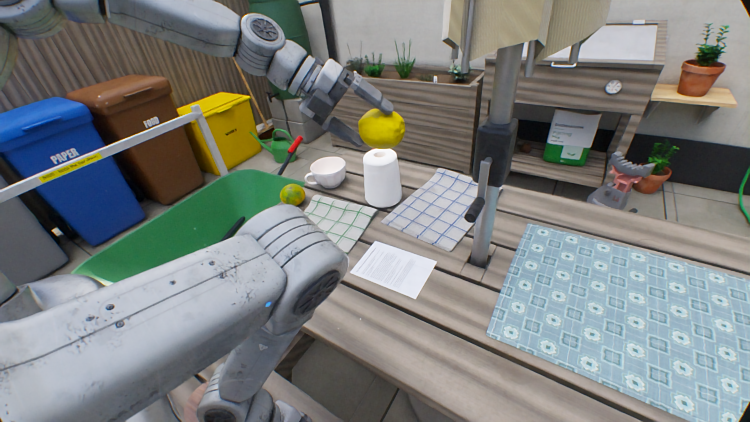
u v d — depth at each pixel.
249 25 0.470
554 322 0.633
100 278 1.171
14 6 0.338
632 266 0.722
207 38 0.455
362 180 1.131
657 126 1.991
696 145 1.931
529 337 0.614
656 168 1.933
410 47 2.552
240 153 2.917
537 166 2.094
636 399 0.514
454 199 0.981
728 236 0.763
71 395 0.170
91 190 2.017
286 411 0.518
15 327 0.180
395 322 0.672
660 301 0.646
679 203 1.934
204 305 0.228
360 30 2.697
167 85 2.183
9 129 1.618
